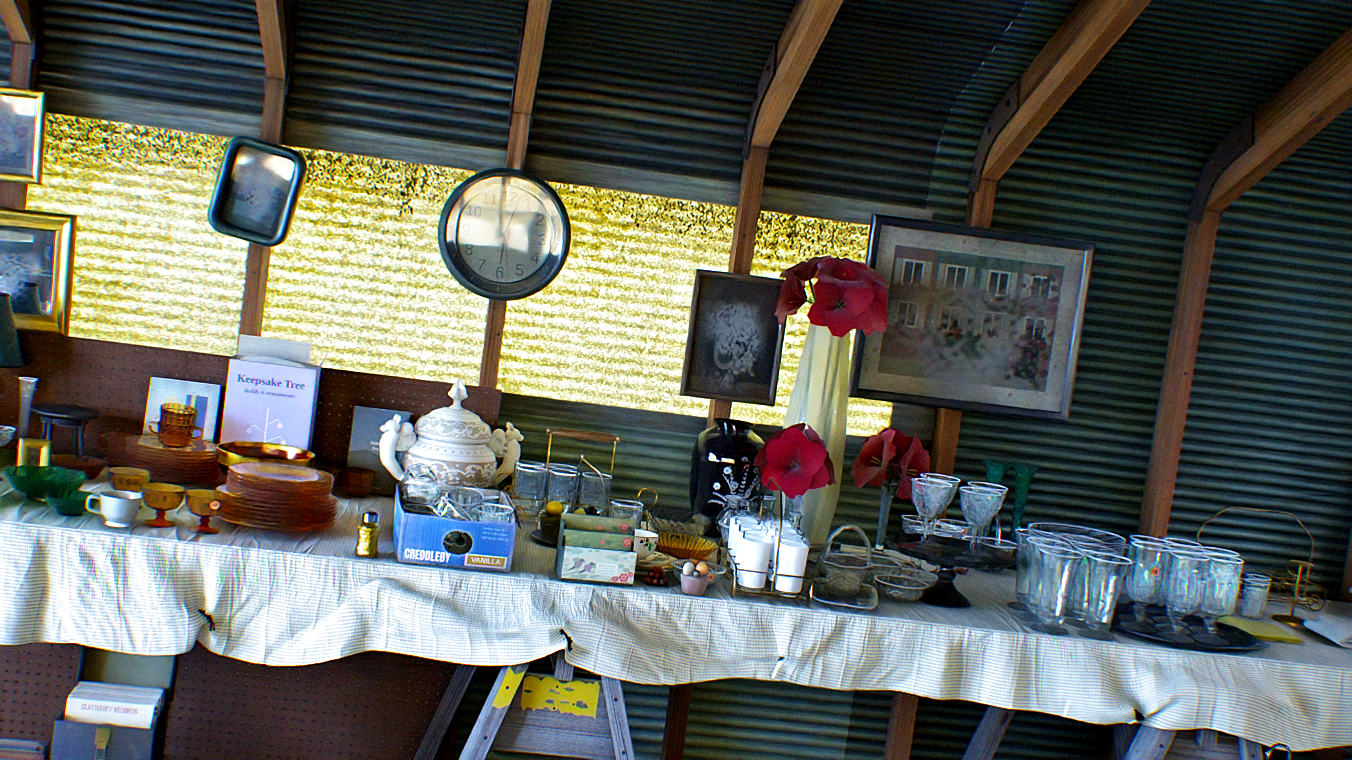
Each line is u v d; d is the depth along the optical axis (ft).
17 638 11.733
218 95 14.655
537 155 14.986
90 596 11.783
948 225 15.023
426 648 11.929
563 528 12.304
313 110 14.745
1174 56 13.827
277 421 14.106
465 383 15.133
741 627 12.295
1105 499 15.877
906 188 15.376
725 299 14.942
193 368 14.394
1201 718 12.398
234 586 11.936
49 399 14.298
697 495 14.529
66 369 14.287
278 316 14.920
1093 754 16.137
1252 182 14.721
